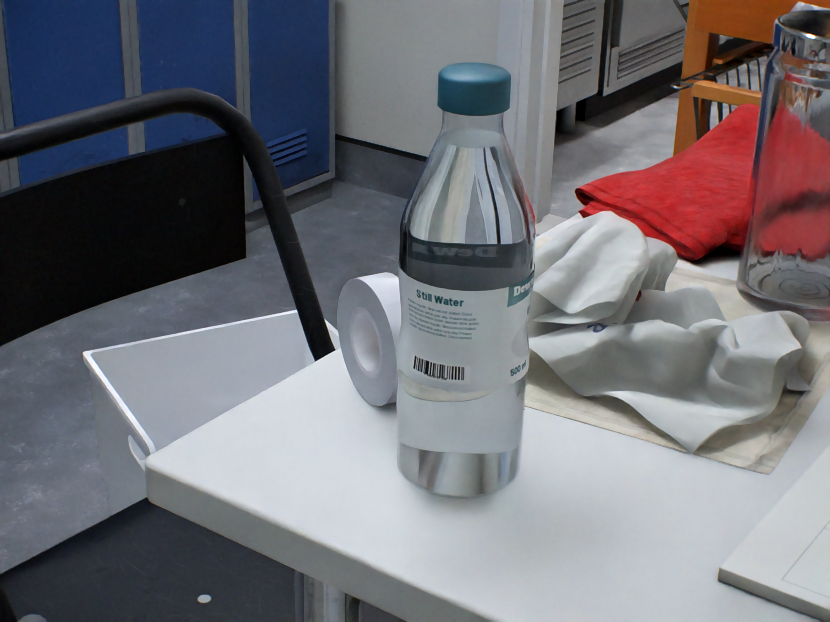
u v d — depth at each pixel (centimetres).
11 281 109.9
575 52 350.2
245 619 106.5
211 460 72.6
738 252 99.9
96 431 184.2
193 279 276.9
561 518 68.4
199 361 188.7
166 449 73.5
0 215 107.2
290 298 269.7
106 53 251.8
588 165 345.1
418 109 310.6
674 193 101.8
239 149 123.3
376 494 70.0
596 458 73.6
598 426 76.5
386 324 74.5
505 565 64.7
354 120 322.5
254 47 284.0
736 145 110.6
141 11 256.0
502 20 288.5
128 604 107.8
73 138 109.8
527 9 285.5
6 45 233.4
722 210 99.4
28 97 239.9
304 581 75.8
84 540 115.5
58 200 111.6
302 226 304.0
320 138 309.9
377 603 65.3
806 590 62.1
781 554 64.6
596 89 365.6
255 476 71.3
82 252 115.1
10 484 207.4
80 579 110.6
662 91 406.5
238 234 126.4
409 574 63.9
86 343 250.3
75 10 243.3
